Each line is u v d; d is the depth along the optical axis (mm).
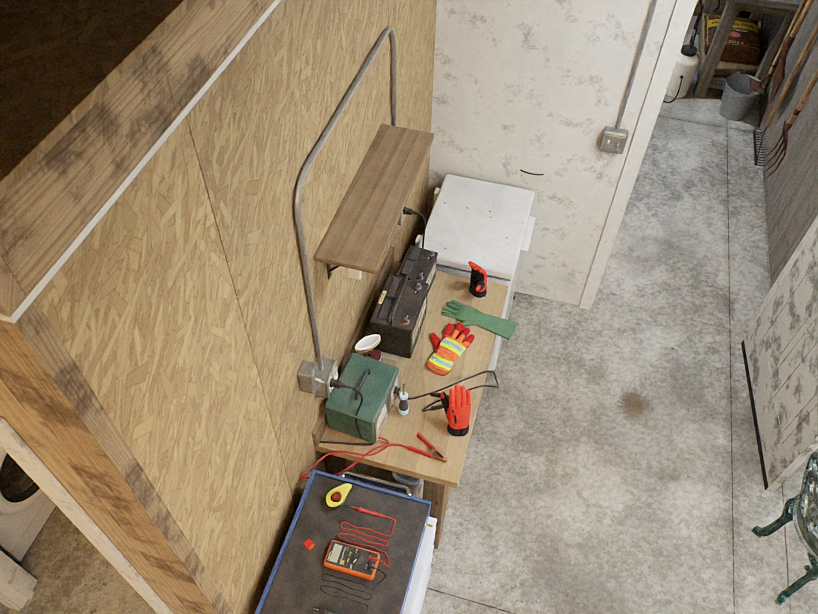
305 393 2347
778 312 3550
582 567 3166
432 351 2890
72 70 1010
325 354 2484
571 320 4082
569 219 3669
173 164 1226
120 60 1029
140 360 1265
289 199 1807
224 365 1637
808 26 4674
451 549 3208
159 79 1130
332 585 2229
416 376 2810
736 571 3167
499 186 3544
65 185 969
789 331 3396
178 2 1141
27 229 916
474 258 3219
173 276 1313
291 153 1750
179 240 1305
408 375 2812
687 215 4675
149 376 1309
